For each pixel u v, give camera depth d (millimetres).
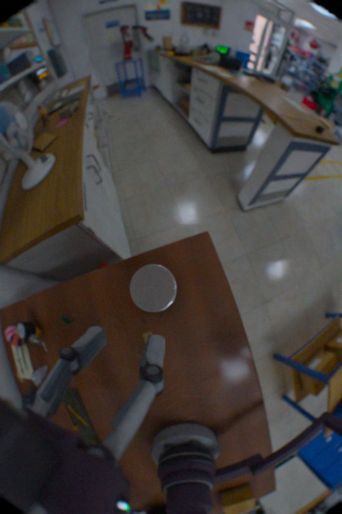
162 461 164
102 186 833
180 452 179
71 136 510
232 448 231
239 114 1086
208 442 211
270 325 1143
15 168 496
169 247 370
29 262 487
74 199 412
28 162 385
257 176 1008
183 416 270
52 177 445
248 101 933
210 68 772
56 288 347
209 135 1339
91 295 344
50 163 447
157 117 1823
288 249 1303
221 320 328
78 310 335
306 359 868
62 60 683
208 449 203
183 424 260
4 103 141
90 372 298
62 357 68
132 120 1823
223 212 1393
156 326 328
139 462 220
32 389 268
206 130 1341
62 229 423
